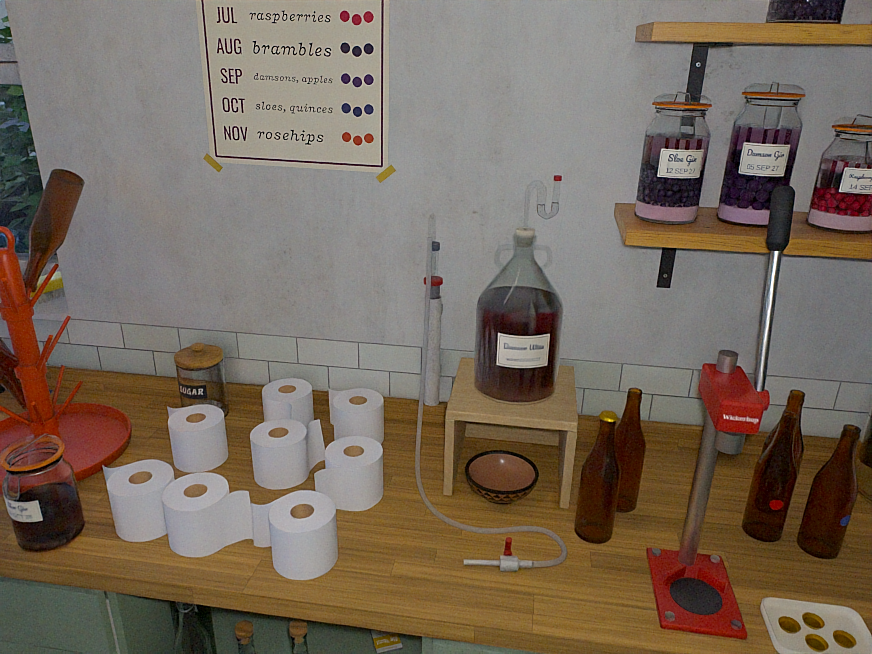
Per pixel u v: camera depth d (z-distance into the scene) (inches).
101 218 62.76
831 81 49.18
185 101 57.31
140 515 47.67
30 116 60.04
